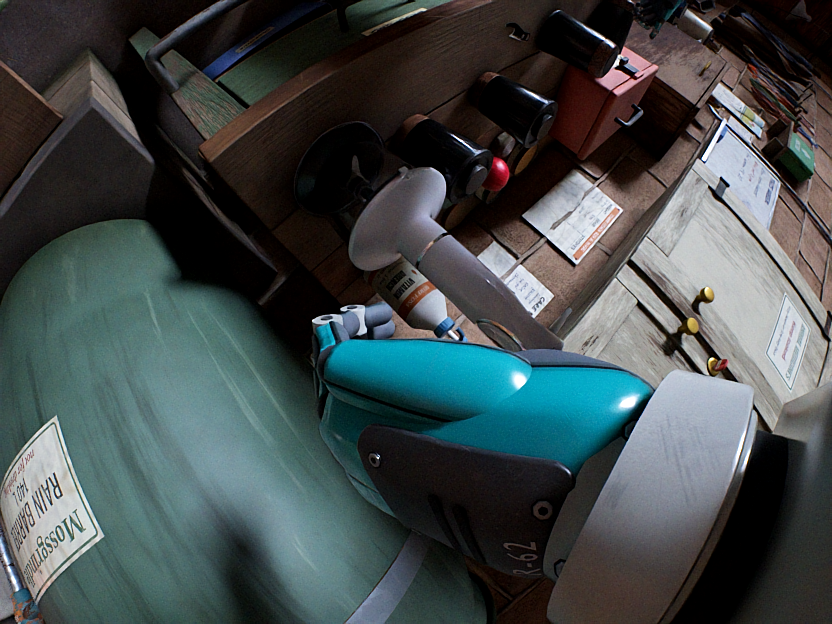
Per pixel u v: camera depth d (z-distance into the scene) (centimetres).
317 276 53.4
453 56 34.3
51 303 22.6
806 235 74.3
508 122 40.9
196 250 43.9
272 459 25.7
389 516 30.0
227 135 24.7
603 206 81.1
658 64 66.3
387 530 28.2
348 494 28.3
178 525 17.7
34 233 26.0
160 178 38.9
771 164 84.3
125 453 18.7
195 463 21.3
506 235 81.3
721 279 47.1
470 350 5.0
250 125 24.7
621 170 85.2
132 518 16.3
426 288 60.3
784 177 82.1
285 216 37.2
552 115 41.3
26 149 24.7
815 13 99.6
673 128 72.5
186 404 24.1
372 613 20.2
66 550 12.8
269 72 30.0
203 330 31.0
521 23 35.8
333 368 6.1
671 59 67.4
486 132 56.7
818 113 95.6
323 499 25.8
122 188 34.6
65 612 10.9
